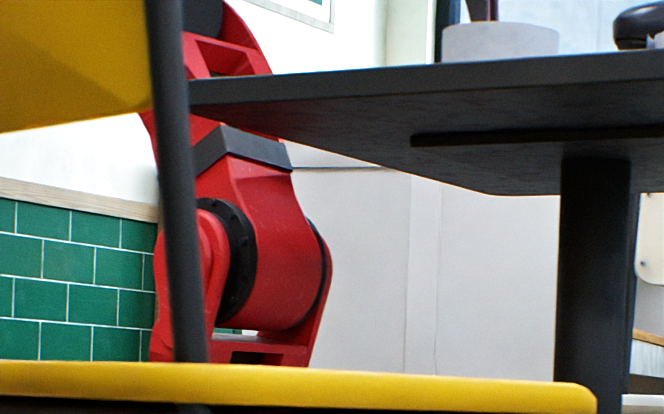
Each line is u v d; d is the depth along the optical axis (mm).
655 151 1838
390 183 2873
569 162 1912
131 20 1093
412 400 1187
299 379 1116
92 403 1174
